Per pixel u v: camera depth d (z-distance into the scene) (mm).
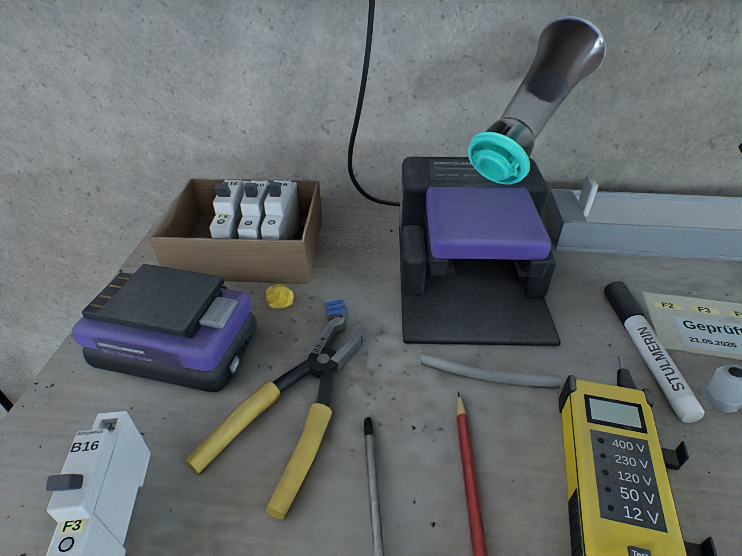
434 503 297
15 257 717
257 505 296
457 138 530
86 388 363
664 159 523
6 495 301
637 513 262
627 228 465
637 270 466
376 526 274
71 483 231
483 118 513
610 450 291
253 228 430
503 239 359
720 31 439
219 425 325
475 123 517
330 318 412
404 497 300
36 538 282
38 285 753
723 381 330
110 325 350
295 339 398
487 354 388
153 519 290
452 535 283
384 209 552
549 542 280
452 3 445
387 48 476
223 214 446
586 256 485
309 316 421
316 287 450
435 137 532
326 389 348
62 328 818
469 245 359
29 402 354
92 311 350
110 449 267
